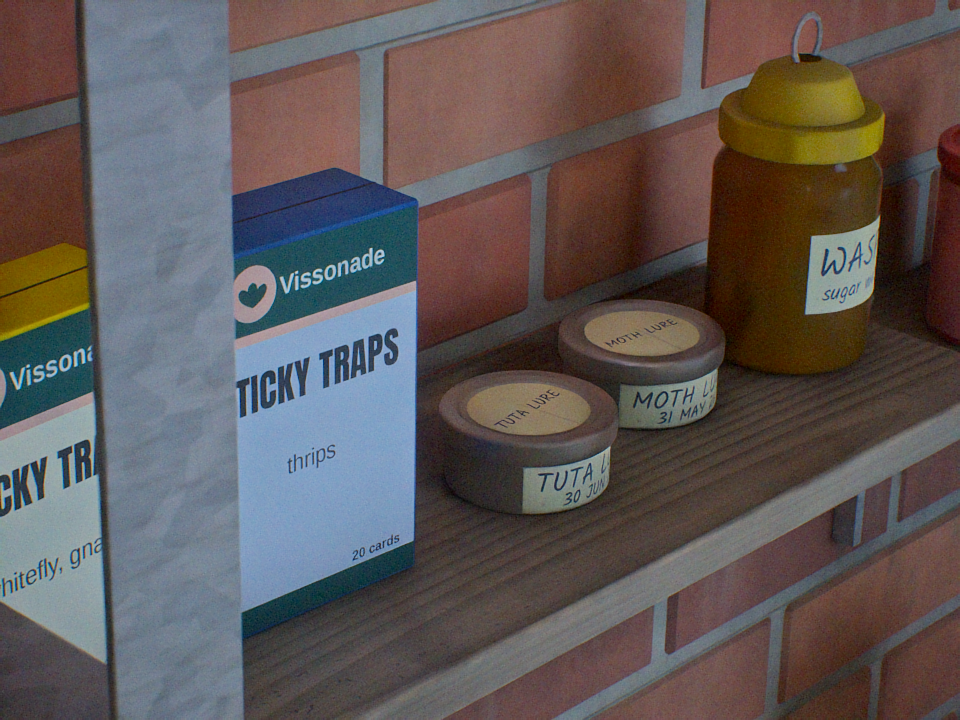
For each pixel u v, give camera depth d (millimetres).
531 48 1152
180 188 482
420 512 1032
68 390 826
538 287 1213
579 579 981
